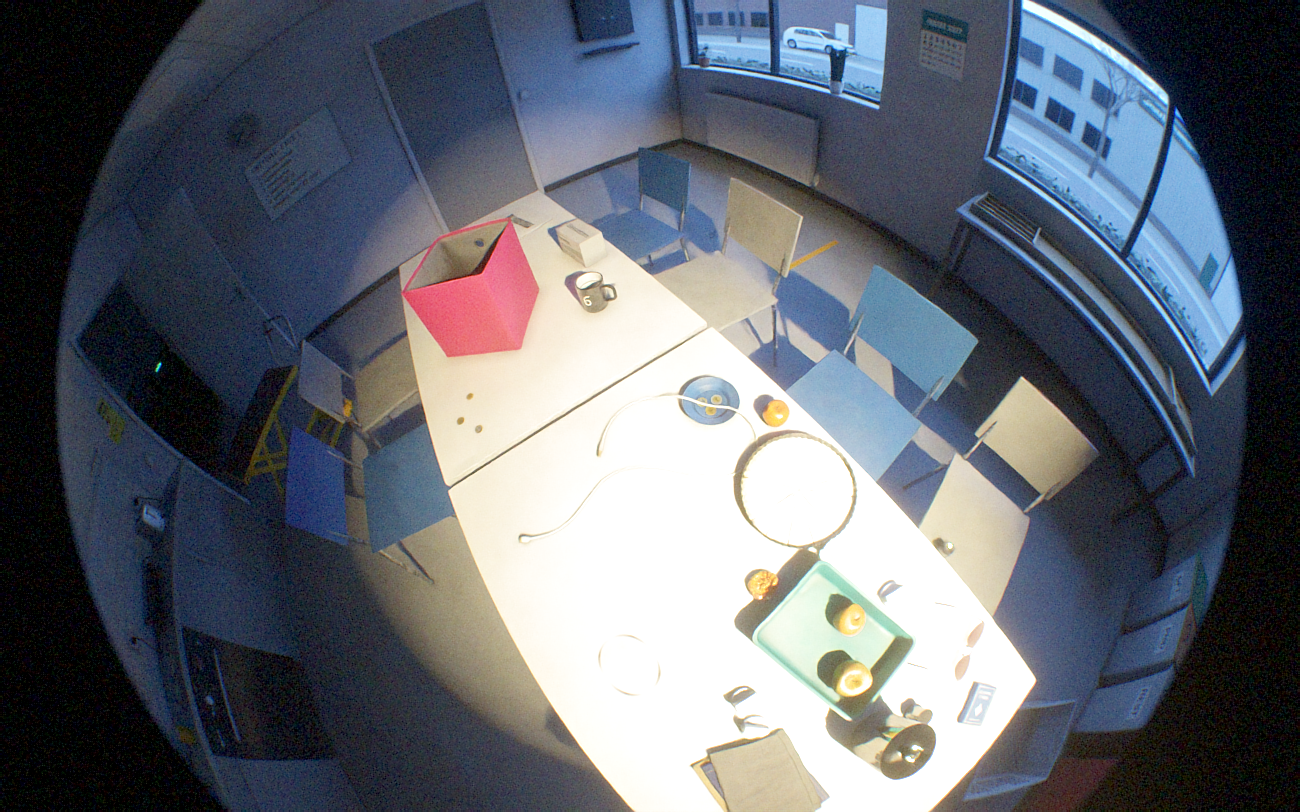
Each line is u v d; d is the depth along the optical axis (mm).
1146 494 778
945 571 565
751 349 1888
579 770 888
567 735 981
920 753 277
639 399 896
